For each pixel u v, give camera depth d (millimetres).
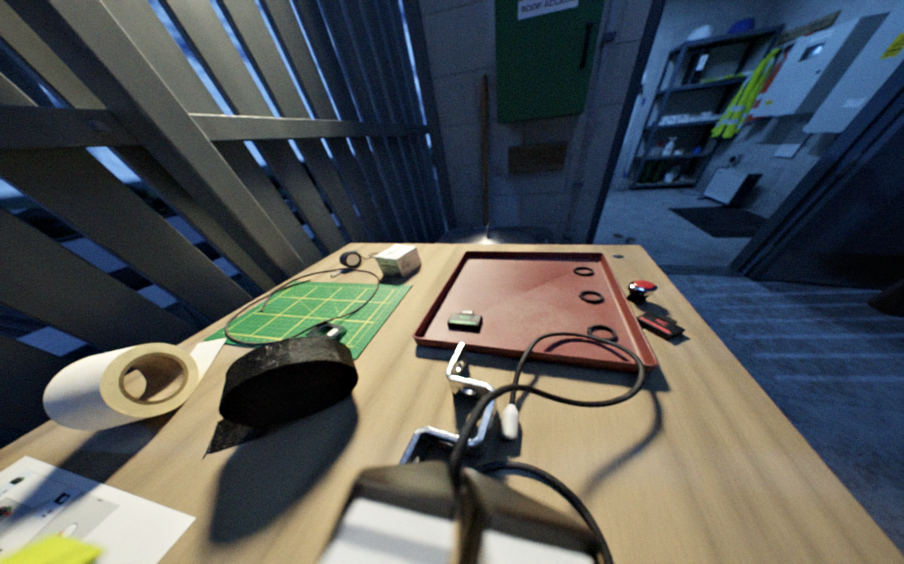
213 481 187
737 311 1227
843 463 679
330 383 220
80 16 275
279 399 198
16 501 188
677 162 3455
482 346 257
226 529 162
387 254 434
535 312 319
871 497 617
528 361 256
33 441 231
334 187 756
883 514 590
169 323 431
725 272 1522
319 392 213
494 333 293
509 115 1030
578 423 198
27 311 307
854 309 1164
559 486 161
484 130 1167
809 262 1274
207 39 447
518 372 225
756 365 961
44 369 322
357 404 232
